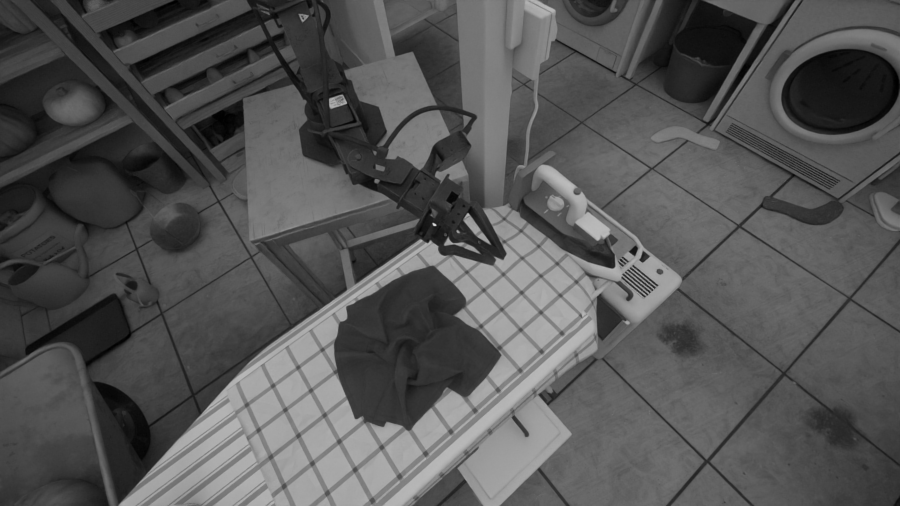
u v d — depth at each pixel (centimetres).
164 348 167.2
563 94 223.4
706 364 143.1
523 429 103.2
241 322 169.8
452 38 261.5
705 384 139.7
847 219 167.0
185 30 156.1
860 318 146.1
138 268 190.0
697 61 187.2
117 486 90.1
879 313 146.4
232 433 63.2
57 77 176.2
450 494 130.4
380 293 71.2
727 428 132.2
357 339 69.0
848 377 136.5
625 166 193.0
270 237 79.6
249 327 168.3
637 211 179.0
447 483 131.9
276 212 81.6
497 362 64.9
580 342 65.6
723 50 204.5
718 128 195.0
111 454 94.9
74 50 143.4
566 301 68.9
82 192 183.4
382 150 45.2
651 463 129.2
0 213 186.0
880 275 153.5
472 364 64.5
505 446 104.6
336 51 249.2
